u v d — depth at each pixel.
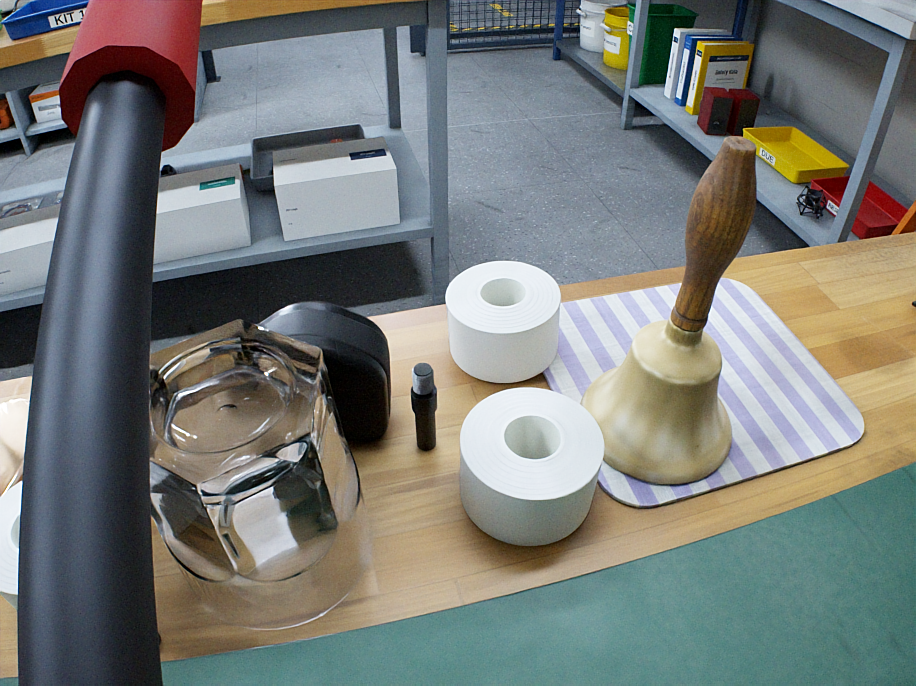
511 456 0.271
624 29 2.931
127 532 0.056
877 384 0.353
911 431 0.324
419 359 0.373
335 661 0.230
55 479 0.055
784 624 0.235
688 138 2.306
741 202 0.230
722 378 0.356
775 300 0.414
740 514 0.290
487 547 0.282
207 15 1.136
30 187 1.899
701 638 0.234
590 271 1.966
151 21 0.095
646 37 2.717
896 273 0.440
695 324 0.276
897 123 1.994
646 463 0.301
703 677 0.222
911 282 0.432
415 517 0.294
